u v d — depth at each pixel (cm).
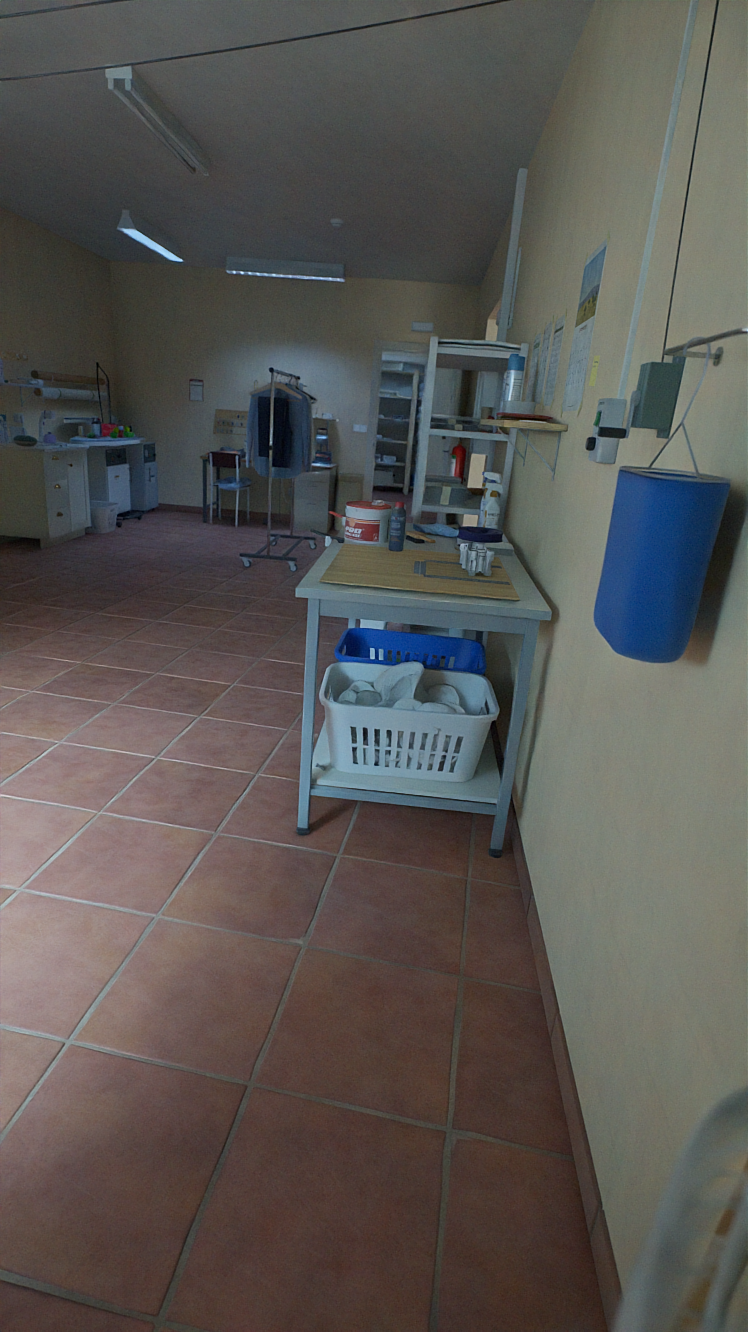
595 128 220.2
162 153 428.9
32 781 254.1
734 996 84.1
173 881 207.4
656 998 107.0
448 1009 170.1
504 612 199.1
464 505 355.5
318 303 786.3
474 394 692.7
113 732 295.5
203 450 852.1
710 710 98.2
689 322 121.3
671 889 105.5
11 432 634.7
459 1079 152.2
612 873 133.3
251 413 589.5
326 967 179.9
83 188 516.6
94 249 735.9
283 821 241.8
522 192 410.2
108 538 686.6
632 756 128.6
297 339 800.8
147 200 535.0
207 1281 113.9
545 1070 156.0
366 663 260.8
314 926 194.0
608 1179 119.7
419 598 200.4
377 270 728.8
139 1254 116.8
